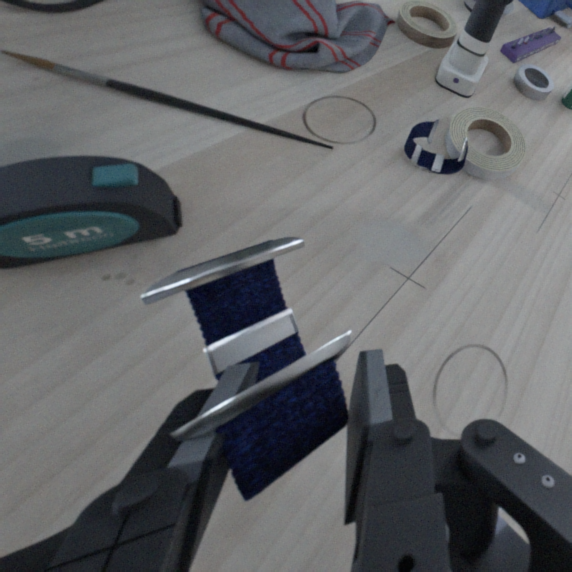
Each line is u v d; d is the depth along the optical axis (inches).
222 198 10.32
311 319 9.66
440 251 12.66
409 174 13.94
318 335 9.52
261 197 10.84
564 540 2.28
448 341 11.02
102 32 11.42
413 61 18.05
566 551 2.27
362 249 11.37
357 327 10.07
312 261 10.49
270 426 2.96
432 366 10.41
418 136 12.75
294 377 3.10
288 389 3.08
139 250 8.78
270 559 7.04
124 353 7.68
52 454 6.55
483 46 16.48
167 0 13.25
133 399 7.38
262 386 2.98
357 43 15.68
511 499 2.56
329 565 7.35
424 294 11.51
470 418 10.10
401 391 3.79
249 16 13.49
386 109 15.32
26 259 7.52
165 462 2.58
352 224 11.71
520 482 2.65
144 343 7.91
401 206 12.96
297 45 13.65
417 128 13.14
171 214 8.92
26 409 6.69
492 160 15.47
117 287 8.22
